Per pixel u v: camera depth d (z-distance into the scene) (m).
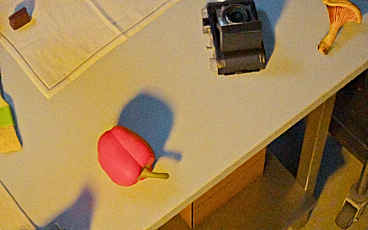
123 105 1.638
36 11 1.721
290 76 1.662
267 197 2.269
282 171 2.298
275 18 1.714
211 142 1.607
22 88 1.653
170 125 1.621
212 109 1.634
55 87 1.652
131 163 1.510
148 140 1.609
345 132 2.297
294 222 2.256
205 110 1.634
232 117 1.628
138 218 1.548
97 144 1.606
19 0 1.731
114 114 1.631
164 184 1.574
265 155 2.316
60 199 1.563
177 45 1.690
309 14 1.718
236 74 1.664
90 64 1.672
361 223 2.478
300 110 1.634
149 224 1.544
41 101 1.642
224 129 1.618
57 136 1.613
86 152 1.600
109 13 1.718
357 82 2.349
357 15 1.666
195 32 1.701
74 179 1.578
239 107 1.636
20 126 1.621
